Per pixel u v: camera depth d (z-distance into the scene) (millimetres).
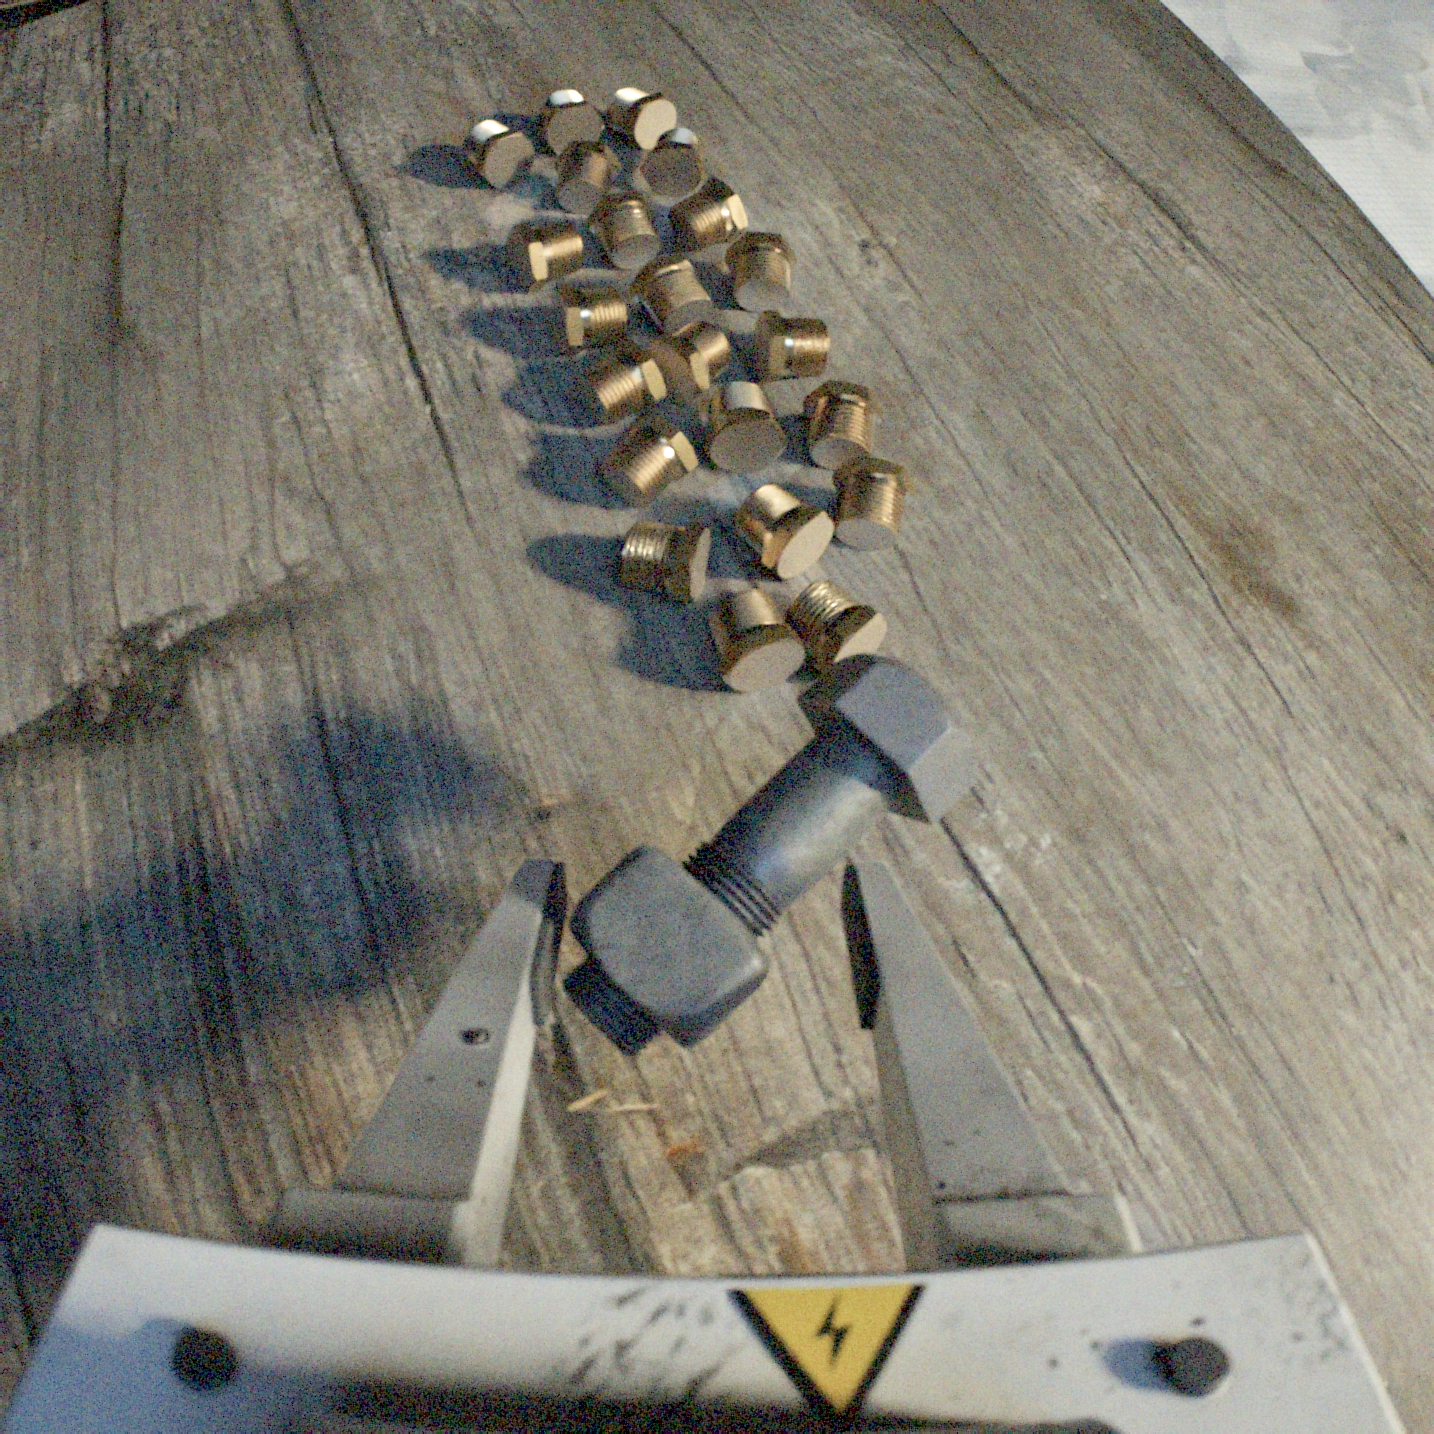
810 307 321
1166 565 289
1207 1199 215
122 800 236
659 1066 222
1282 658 279
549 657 262
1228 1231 212
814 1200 211
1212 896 247
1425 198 397
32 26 390
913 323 322
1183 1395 78
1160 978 237
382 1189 115
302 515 275
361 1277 89
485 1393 79
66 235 321
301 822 238
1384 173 401
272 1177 203
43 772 237
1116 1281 90
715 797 249
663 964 165
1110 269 344
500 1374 81
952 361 316
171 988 219
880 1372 82
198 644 256
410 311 310
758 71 380
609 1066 221
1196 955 240
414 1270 90
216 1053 214
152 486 276
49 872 227
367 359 300
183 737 245
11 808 232
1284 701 273
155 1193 199
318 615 262
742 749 255
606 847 242
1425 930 247
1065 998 234
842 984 232
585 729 254
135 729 244
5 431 282
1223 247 357
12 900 223
